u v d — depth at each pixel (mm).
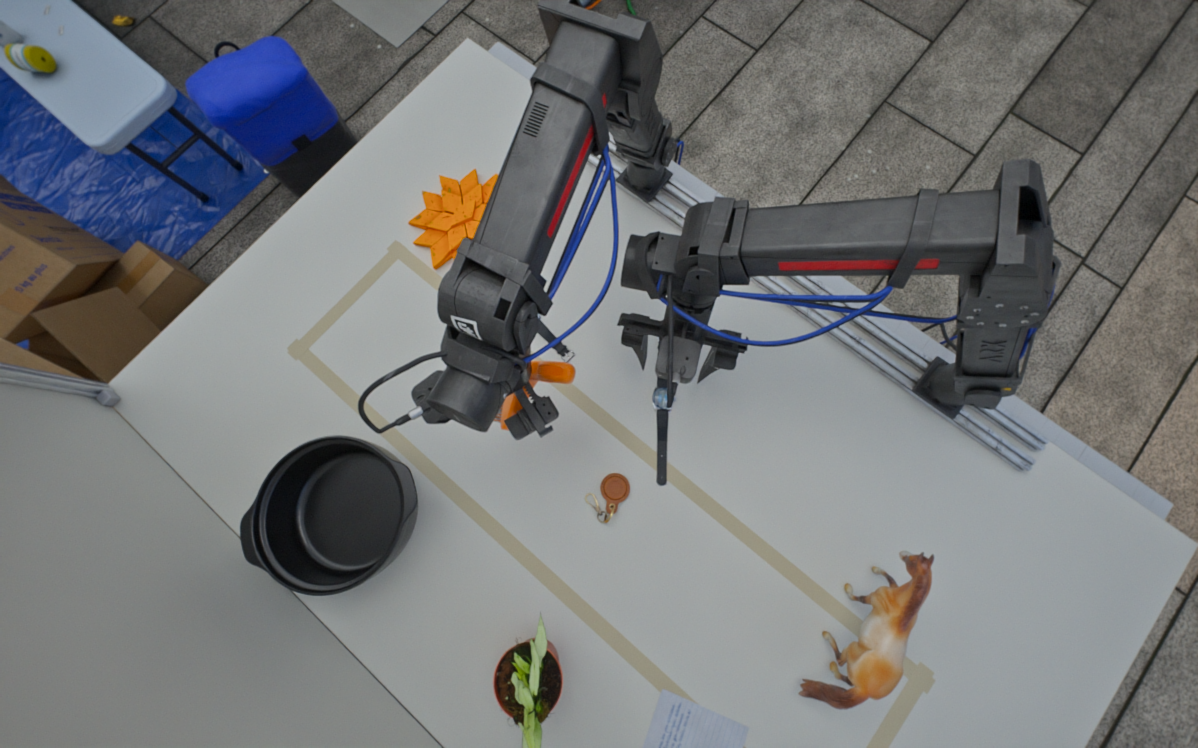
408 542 709
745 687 654
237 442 749
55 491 555
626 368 755
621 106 434
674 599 681
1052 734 631
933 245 360
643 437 731
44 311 946
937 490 702
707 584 684
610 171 413
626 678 661
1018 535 685
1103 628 656
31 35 1435
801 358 750
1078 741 629
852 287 776
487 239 370
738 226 436
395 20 1939
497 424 742
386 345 776
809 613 672
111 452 677
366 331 782
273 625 619
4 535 469
